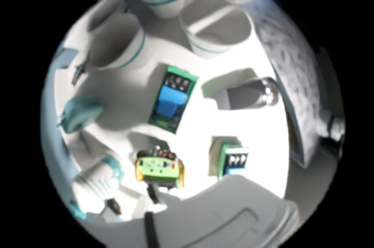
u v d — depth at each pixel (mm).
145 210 184
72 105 97
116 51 135
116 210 73
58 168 89
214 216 55
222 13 98
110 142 199
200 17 111
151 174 182
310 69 288
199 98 182
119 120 189
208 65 170
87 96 134
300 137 381
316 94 314
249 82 141
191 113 187
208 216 56
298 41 259
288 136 1061
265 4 221
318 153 577
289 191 552
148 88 178
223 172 182
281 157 209
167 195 90
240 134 195
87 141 201
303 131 355
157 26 152
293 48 275
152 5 97
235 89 145
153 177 178
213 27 137
